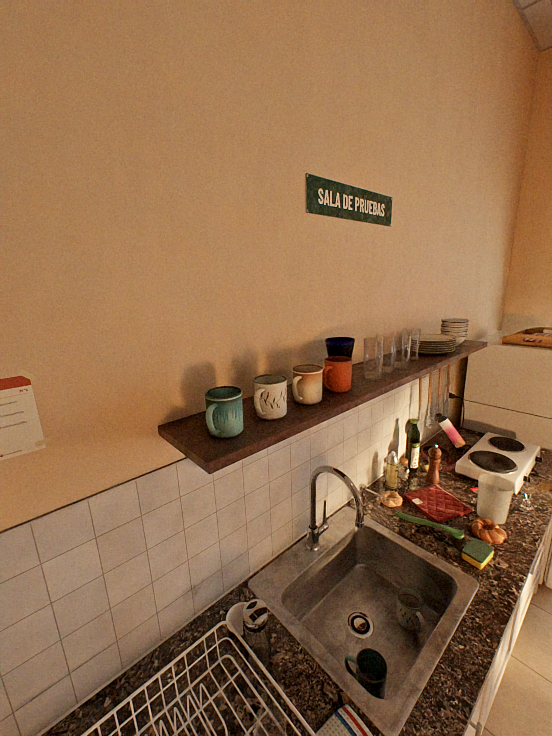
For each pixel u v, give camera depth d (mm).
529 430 1827
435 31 1292
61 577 677
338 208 1072
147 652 847
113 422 706
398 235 1353
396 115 1209
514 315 2514
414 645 997
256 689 763
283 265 958
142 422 749
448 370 1845
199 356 820
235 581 1025
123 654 803
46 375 610
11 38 508
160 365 756
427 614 1087
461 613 914
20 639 645
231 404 675
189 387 816
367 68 1063
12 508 608
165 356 760
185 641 872
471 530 1218
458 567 1064
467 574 1035
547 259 2307
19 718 667
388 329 1422
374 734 680
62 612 690
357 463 1412
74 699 738
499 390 1901
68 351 628
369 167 1152
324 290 1098
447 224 1644
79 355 641
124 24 603
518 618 1455
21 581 630
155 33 639
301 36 870
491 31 1624
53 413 628
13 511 610
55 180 573
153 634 852
